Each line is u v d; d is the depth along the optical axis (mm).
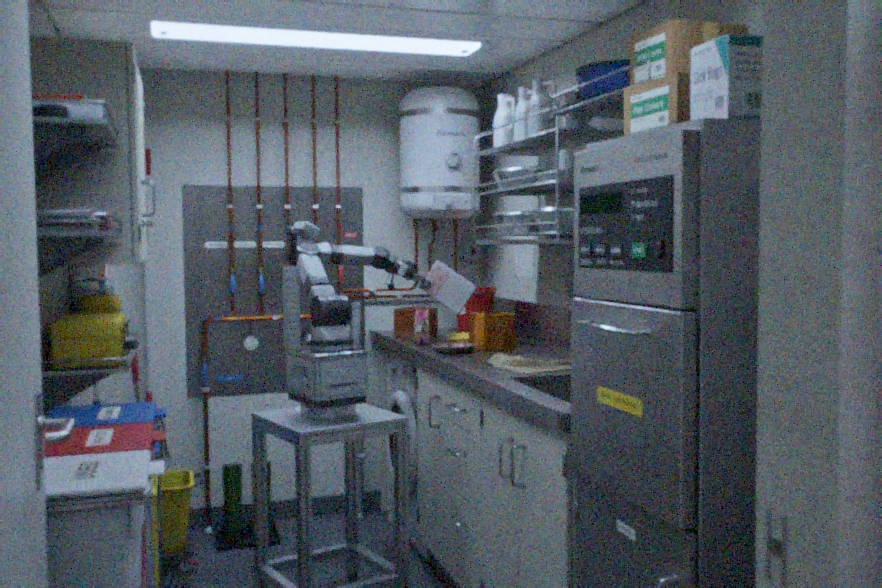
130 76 2613
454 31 3288
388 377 4145
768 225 941
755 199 1697
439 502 3283
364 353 3102
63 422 1516
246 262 4104
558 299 3617
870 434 860
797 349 902
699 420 1691
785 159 912
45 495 1582
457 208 3963
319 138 4177
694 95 1842
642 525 1867
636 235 1827
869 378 856
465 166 4000
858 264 845
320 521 4192
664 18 2794
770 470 948
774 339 936
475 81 4311
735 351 1703
